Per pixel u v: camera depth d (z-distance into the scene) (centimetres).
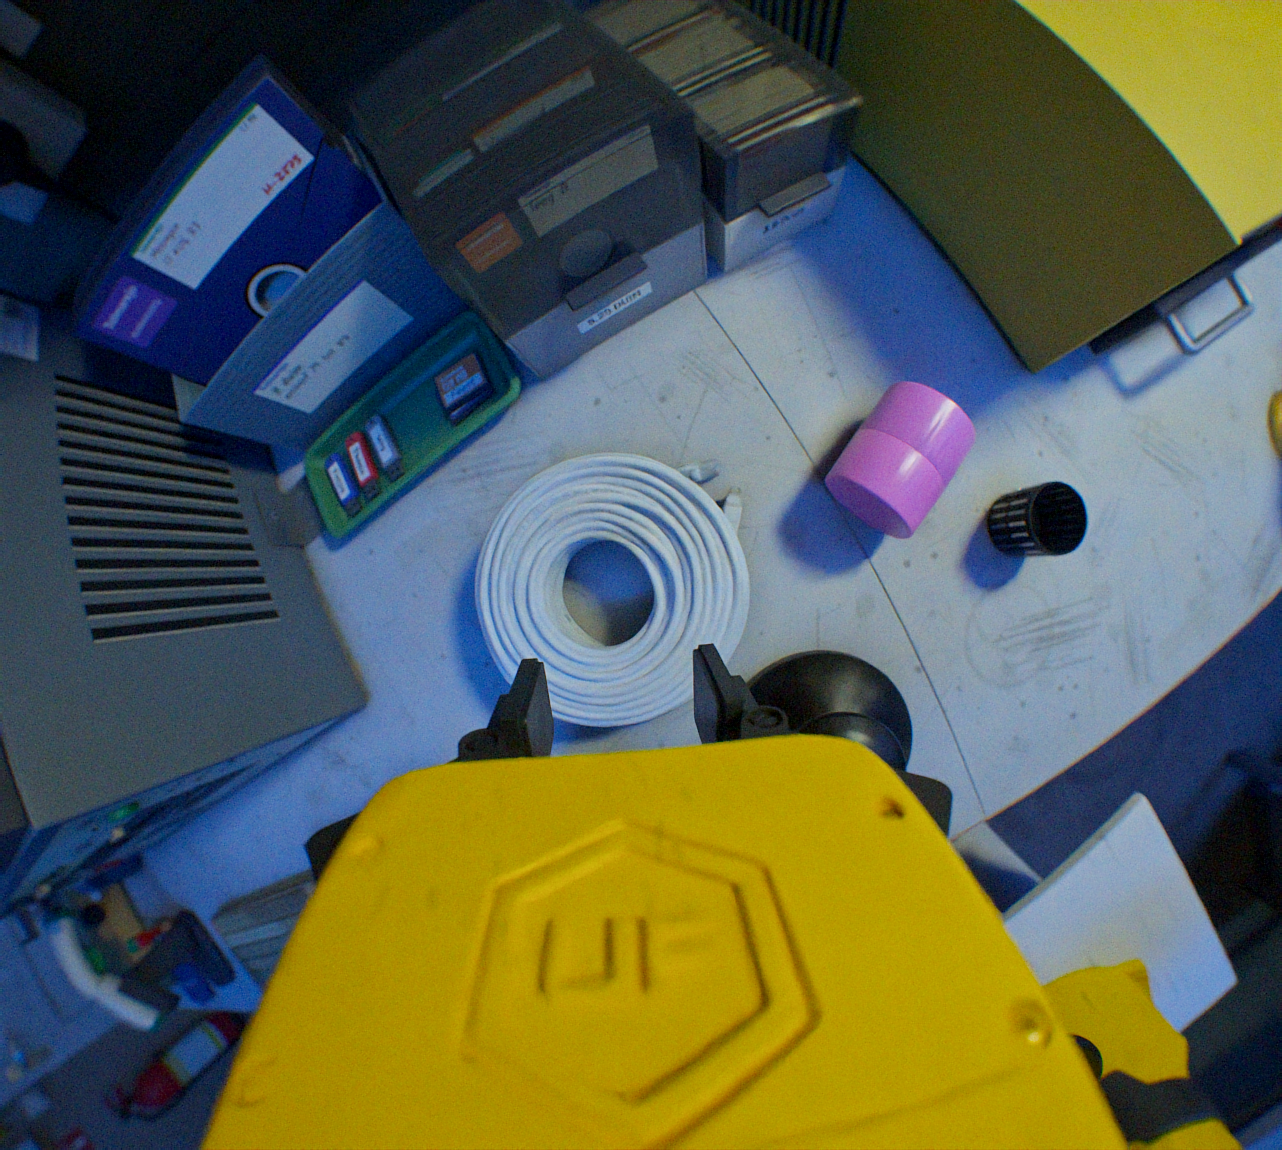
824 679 26.7
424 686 35.2
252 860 42.3
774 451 29.0
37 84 9.4
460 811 6.7
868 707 25.7
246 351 23.1
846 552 28.4
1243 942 58.0
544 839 6.1
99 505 20.0
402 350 32.1
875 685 26.4
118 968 44.5
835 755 7.4
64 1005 71.5
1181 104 8.0
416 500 34.5
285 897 38.0
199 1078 97.0
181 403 24.4
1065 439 24.6
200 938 45.5
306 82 20.8
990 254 21.4
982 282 23.5
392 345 31.0
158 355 22.1
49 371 18.2
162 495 24.9
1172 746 79.3
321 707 30.8
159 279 18.2
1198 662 22.5
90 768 14.6
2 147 9.3
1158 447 22.7
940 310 26.0
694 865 5.5
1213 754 75.6
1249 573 20.9
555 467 26.9
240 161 15.8
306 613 33.9
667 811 6.5
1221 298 19.8
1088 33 8.6
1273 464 19.7
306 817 39.4
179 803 27.1
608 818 6.4
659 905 5.0
